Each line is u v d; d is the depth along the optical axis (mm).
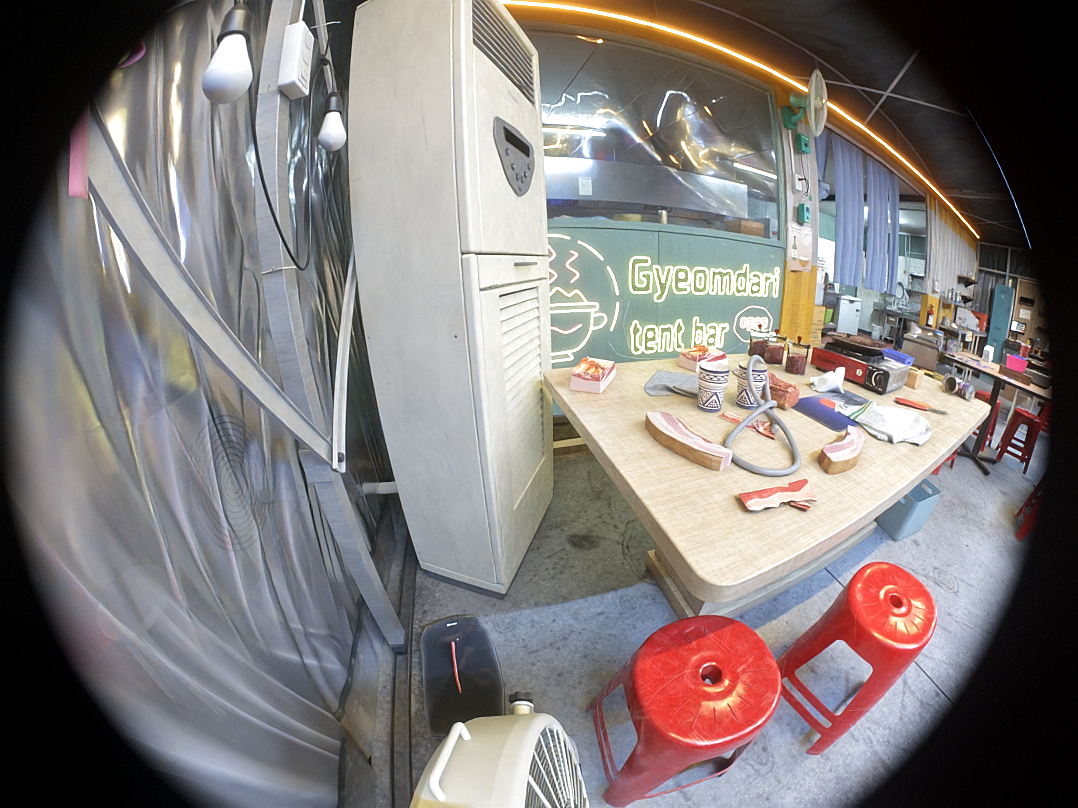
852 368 945
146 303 1163
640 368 1180
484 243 765
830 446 555
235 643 829
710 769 502
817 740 423
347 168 802
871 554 1010
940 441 523
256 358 1336
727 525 451
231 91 192
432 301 794
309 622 999
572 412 876
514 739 320
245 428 1207
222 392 1065
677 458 636
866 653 398
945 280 2509
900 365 857
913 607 397
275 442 1449
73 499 615
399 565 1316
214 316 313
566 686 830
